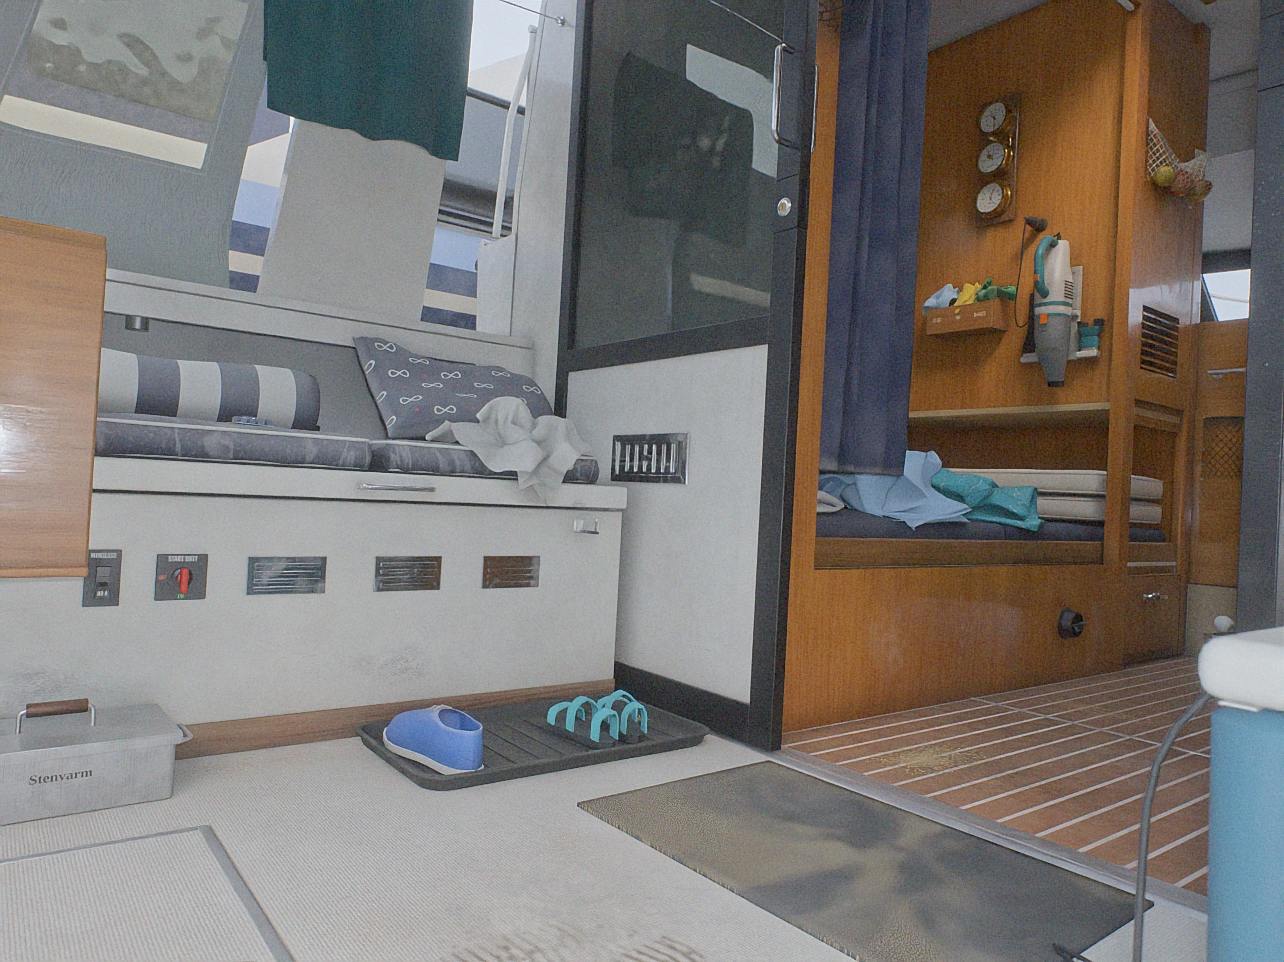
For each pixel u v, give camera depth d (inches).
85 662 47.49
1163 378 104.04
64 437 38.67
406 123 74.19
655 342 68.98
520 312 89.44
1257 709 16.89
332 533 55.53
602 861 39.65
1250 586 35.84
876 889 37.75
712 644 62.40
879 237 67.08
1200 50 108.88
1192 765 60.24
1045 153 105.55
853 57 65.46
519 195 90.93
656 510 68.33
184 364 60.69
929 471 83.27
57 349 38.45
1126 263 95.83
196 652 50.85
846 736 63.08
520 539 63.89
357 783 48.03
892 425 69.15
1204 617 107.88
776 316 58.50
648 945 32.51
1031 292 106.06
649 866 39.39
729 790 49.50
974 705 75.23
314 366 83.47
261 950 30.73
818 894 36.98
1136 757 61.53
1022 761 59.08
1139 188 96.40
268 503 53.13
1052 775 56.27
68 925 31.67
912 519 76.32
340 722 55.92
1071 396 101.50
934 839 43.79
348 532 56.16
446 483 59.48
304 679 54.64
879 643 69.71
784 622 57.47
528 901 35.45
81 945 30.41
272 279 77.78
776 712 57.17
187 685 50.59
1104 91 100.27
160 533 49.59
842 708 67.08
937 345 116.17
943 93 117.44
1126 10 98.75
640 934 33.28
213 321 68.98
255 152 100.94
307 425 65.31
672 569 66.39
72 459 38.87
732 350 62.35
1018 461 126.97
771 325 58.83
